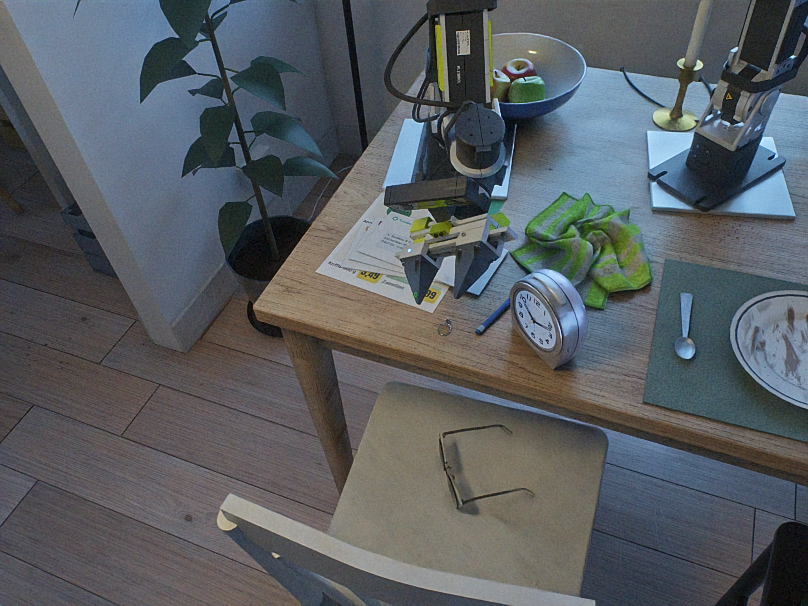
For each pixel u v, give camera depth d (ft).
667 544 4.906
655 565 4.812
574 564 3.384
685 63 3.927
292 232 6.432
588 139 4.147
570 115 4.332
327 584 2.858
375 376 6.076
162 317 6.034
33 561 5.117
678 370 2.954
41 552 5.161
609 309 3.224
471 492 3.676
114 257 5.576
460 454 3.835
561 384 2.954
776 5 3.099
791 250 3.410
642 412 2.835
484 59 2.966
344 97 7.795
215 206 6.318
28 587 4.986
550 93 4.363
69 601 4.899
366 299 3.366
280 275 3.518
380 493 3.705
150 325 6.244
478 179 2.900
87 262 7.339
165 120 5.403
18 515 5.380
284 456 5.588
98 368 6.337
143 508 5.353
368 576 2.074
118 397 6.098
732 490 5.150
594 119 4.286
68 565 5.079
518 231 3.630
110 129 4.887
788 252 3.402
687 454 5.374
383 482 3.748
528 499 3.629
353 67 6.467
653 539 4.937
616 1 5.895
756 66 3.339
